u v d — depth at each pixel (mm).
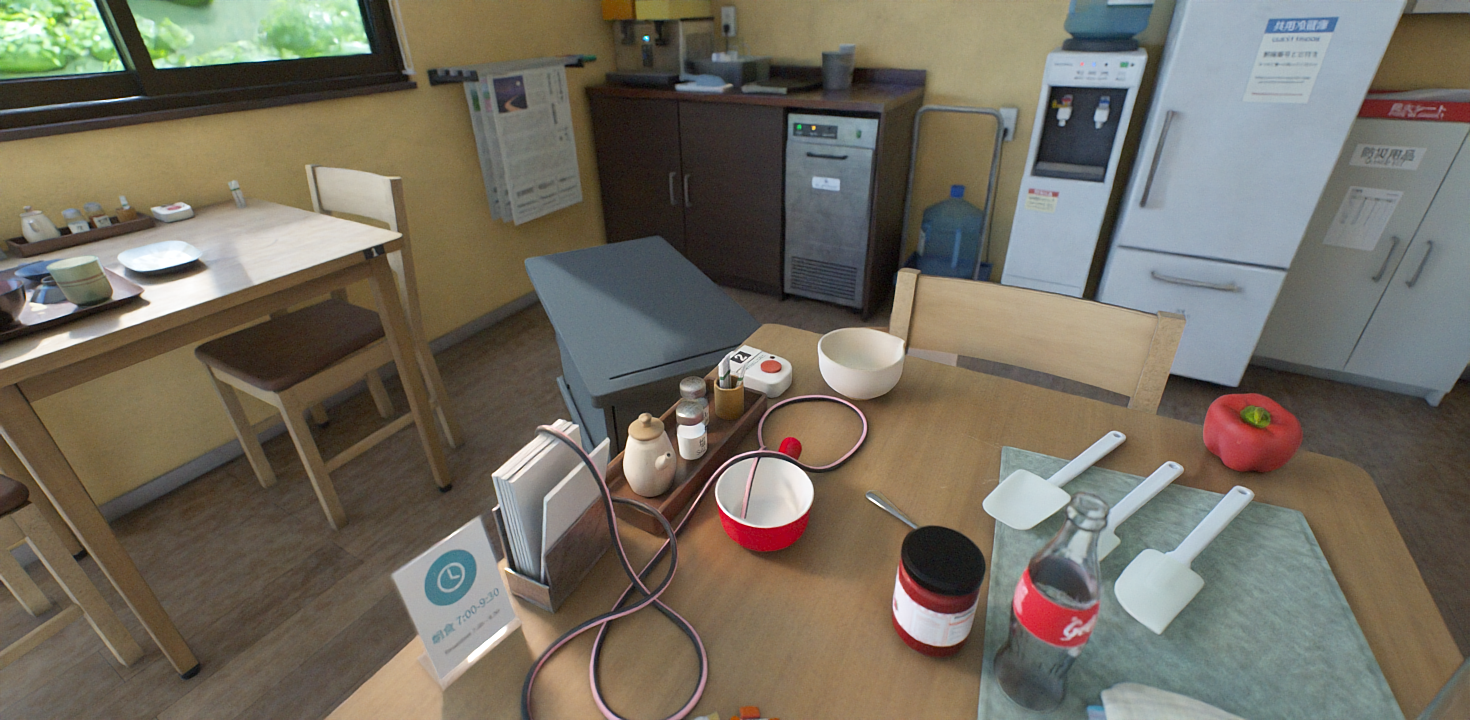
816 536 607
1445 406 2060
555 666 493
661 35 2778
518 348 2535
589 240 3179
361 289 2189
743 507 605
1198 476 673
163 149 1638
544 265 1554
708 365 1107
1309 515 619
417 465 1894
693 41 2847
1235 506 611
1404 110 1811
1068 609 393
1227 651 488
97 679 1300
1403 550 578
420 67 2200
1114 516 602
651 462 628
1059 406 793
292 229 1508
